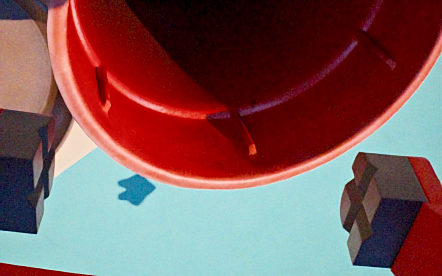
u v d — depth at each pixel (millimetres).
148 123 246
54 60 183
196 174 239
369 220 103
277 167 253
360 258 107
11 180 95
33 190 97
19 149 95
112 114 225
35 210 99
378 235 104
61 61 183
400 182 103
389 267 109
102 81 227
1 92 354
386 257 107
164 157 236
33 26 333
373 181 103
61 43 179
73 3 214
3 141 96
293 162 255
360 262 108
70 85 190
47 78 359
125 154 217
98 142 210
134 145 225
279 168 253
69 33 196
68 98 193
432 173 107
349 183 118
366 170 108
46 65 353
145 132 239
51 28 175
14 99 361
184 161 242
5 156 92
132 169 223
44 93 365
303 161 254
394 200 99
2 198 97
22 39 336
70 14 212
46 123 102
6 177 95
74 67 196
